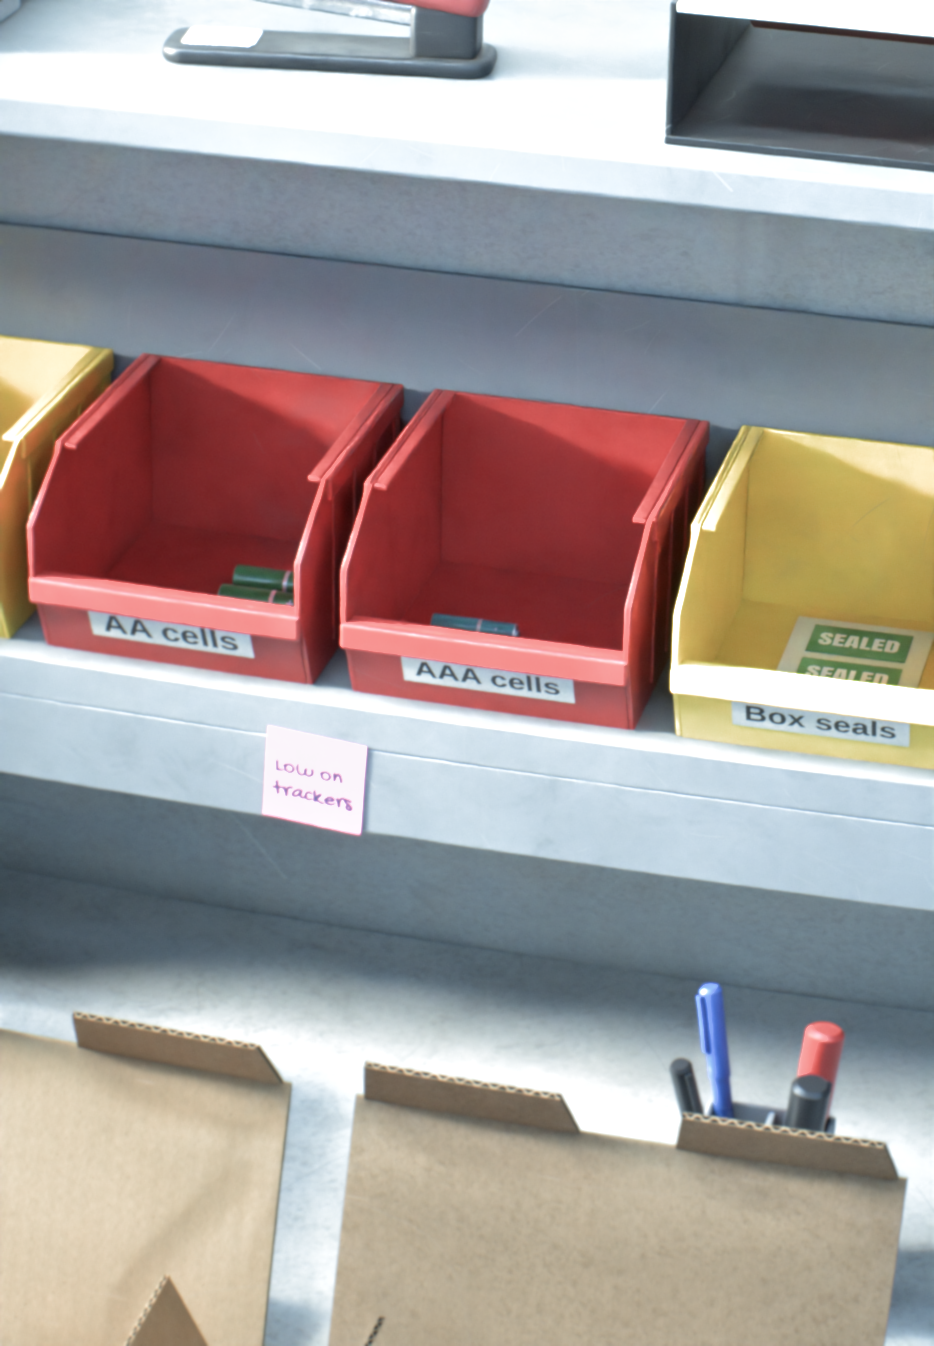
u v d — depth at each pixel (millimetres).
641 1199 1343
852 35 1489
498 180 1412
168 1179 1373
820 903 1803
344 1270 1359
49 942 1826
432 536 1735
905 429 1693
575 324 1709
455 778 1592
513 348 1720
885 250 1669
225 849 1867
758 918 1814
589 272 1704
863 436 1699
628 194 1402
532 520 1739
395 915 1859
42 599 1615
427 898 1851
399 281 1719
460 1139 1357
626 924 1832
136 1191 1375
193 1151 1373
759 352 1694
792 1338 1327
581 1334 1341
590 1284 1343
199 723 1610
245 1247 1365
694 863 1582
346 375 1743
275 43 1500
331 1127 1676
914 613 1715
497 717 1605
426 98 1459
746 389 1703
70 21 1549
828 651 1675
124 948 1826
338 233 1724
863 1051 1769
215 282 1740
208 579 1721
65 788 1875
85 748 1628
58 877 1897
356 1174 1362
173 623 1606
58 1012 1759
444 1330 1350
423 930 1859
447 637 1580
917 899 1566
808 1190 1333
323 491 1610
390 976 1817
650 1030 1780
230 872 1872
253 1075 1369
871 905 1798
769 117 1442
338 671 1641
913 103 1470
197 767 1619
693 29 1434
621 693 1582
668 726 1605
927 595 1710
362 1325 1355
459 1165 1356
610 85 1488
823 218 1390
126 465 1732
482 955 1843
